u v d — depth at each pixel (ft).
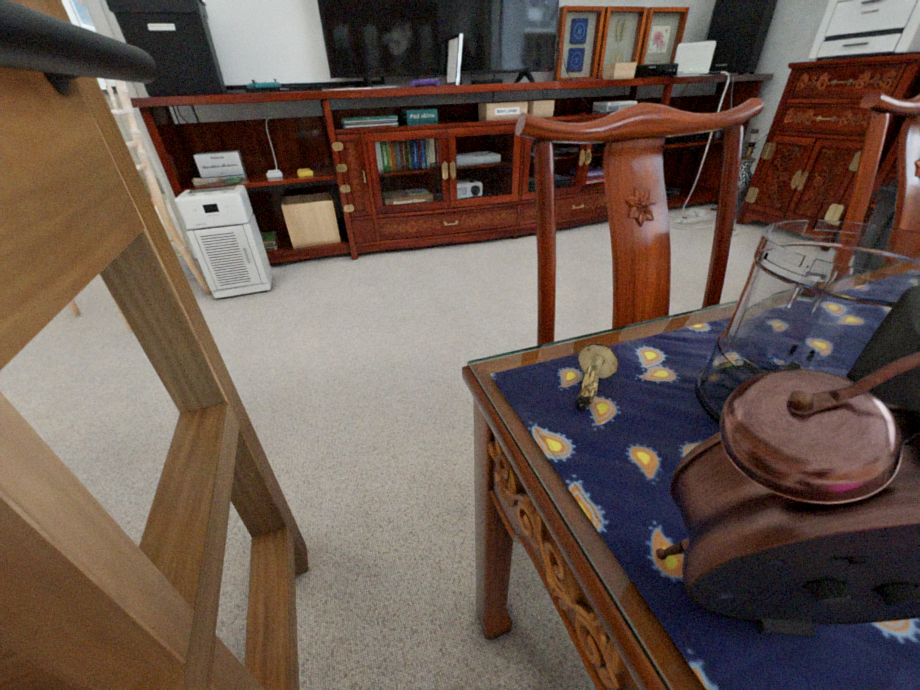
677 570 0.717
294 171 7.007
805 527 0.419
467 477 3.084
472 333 4.907
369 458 3.280
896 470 0.399
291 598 1.957
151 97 5.214
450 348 4.639
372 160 6.477
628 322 1.882
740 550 0.460
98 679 0.835
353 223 6.927
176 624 0.917
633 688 0.750
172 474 1.384
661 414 1.055
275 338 4.975
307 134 6.917
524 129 1.442
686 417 1.042
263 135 6.723
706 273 6.181
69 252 0.857
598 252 7.124
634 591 0.710
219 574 1.209
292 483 3.095
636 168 1.750
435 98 7.558
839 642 0.617
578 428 1.023
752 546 0.450
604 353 1.152
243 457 1.887
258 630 1.797
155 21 4.951
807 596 0.541
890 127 5.839
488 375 1.262
